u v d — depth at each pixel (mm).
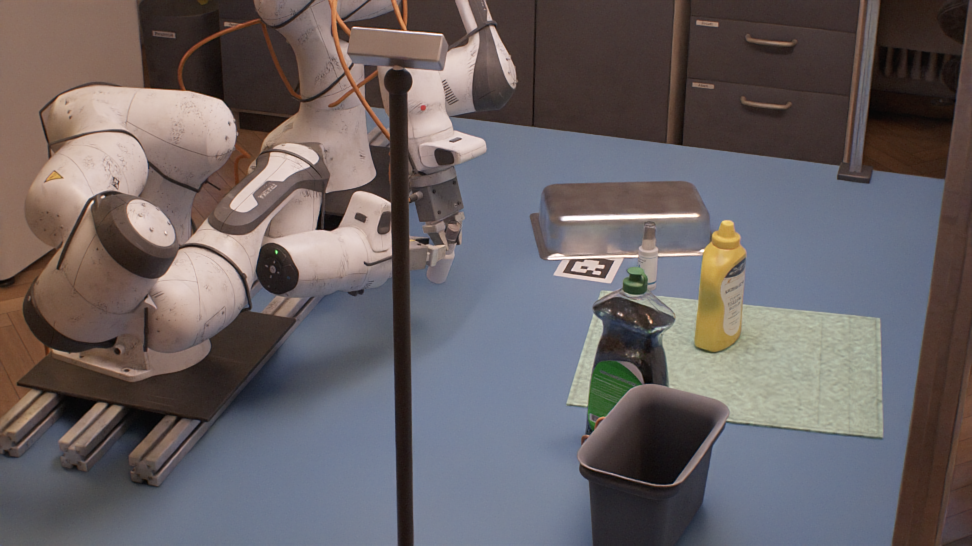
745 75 4522
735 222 2832
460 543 2001
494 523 2039
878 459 2169
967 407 3712
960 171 1390
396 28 4808
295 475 2131
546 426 2241
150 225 1856
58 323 1894
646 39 4587
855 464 2159
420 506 2070
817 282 2630
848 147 4539
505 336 2466
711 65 4540
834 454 2180
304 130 2809
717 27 4488
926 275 2655
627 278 2066
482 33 2359
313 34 2705
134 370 2257
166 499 2079
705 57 4536
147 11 5345
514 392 2321
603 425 1983
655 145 3140
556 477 2130
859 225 2824
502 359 2404
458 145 2294
